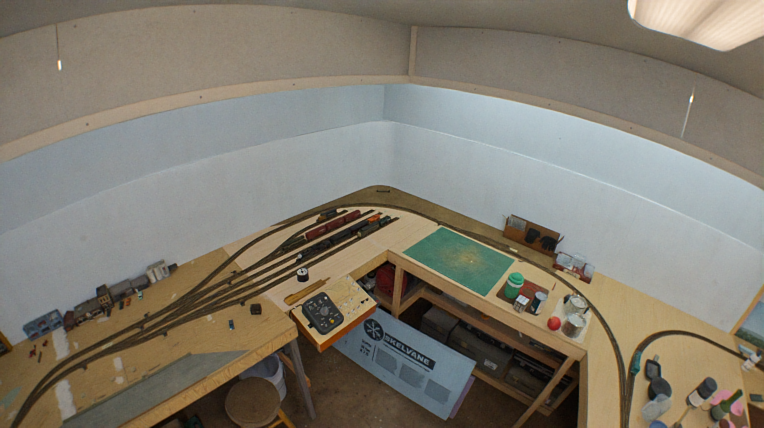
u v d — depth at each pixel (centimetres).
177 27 56.4
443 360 174.7
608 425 82.3
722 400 67.6
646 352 110.3
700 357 99.5
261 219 194.3
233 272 155.6
